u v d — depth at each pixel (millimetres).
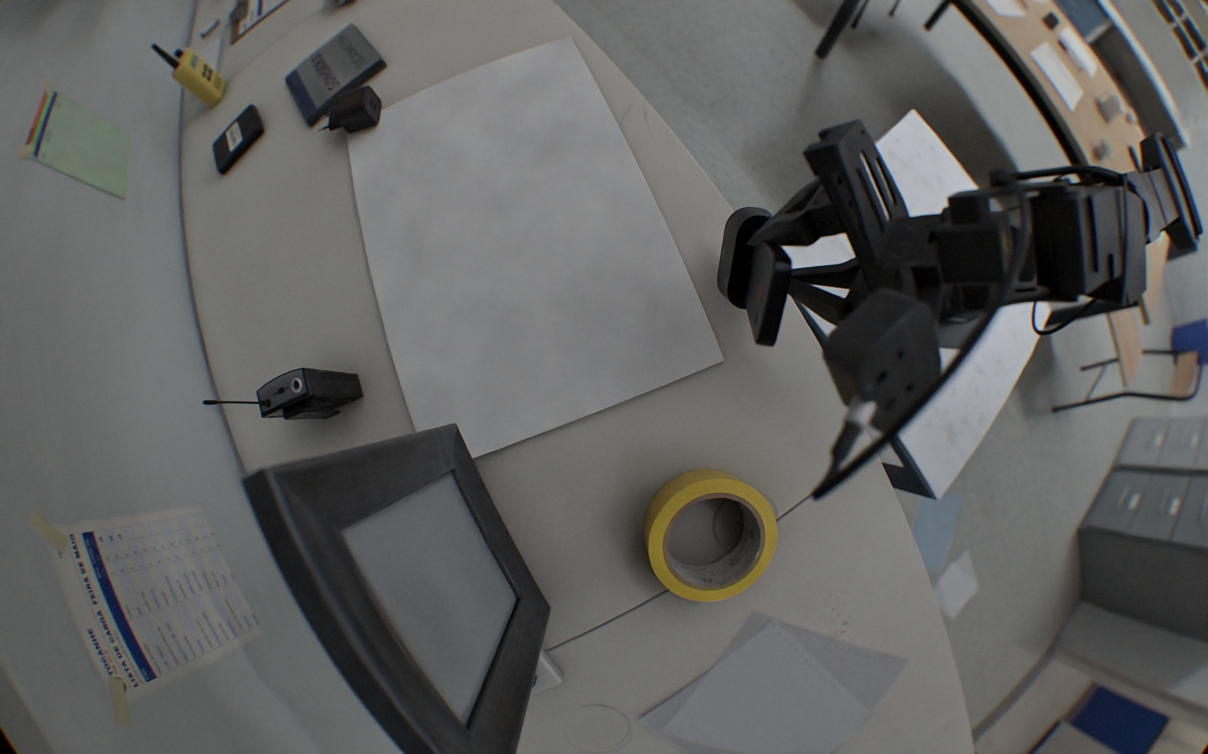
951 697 341
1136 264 105
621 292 386
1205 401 838
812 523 370
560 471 376
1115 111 538
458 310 385
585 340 382
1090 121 595
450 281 387
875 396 156
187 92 432
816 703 349
